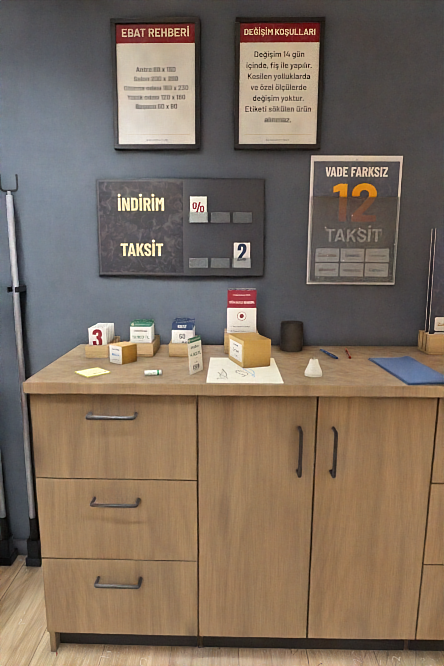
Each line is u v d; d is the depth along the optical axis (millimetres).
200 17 1584
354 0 1564
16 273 1699
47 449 1339
